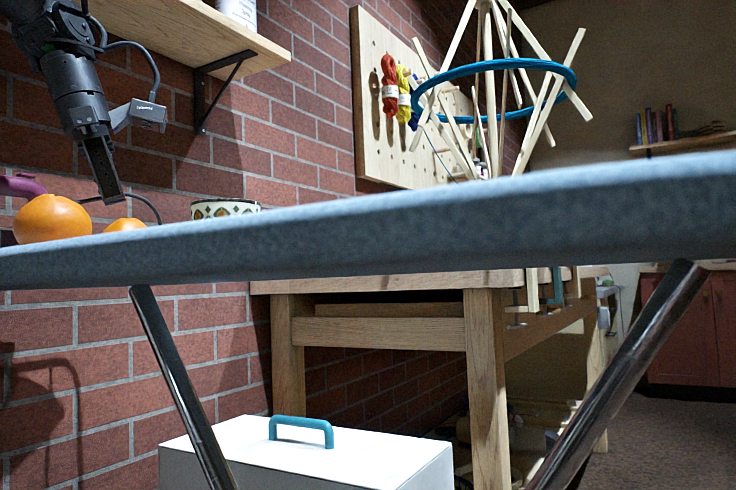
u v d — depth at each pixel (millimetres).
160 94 1065
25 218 427
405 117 1854
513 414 2050
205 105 1170
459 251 187
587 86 3859
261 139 1327
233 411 1176
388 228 200
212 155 1177
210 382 1124
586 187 166
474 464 1001
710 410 2961
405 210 197
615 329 3620
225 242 246
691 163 157
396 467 722
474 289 1015
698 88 3492
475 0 1049
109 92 965
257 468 759
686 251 195
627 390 343
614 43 3775
